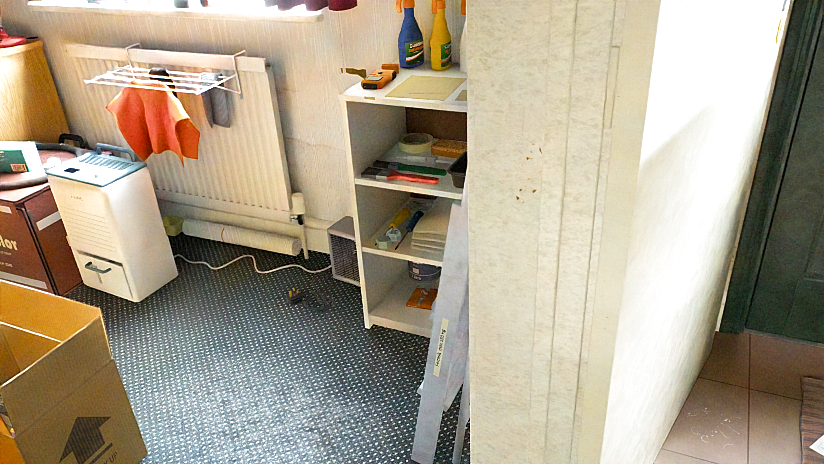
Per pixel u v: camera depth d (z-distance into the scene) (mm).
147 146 2285
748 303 1915
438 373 1392
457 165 1762
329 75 2135
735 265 1854
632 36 755
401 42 1841
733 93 1175
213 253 2540
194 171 2480
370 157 1887
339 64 2099
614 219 872
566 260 938
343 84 2100
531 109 852
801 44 1539
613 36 777
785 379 1788
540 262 944
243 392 1852
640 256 940
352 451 1645
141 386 1895
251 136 2279
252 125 2260
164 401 1836
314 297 2235
